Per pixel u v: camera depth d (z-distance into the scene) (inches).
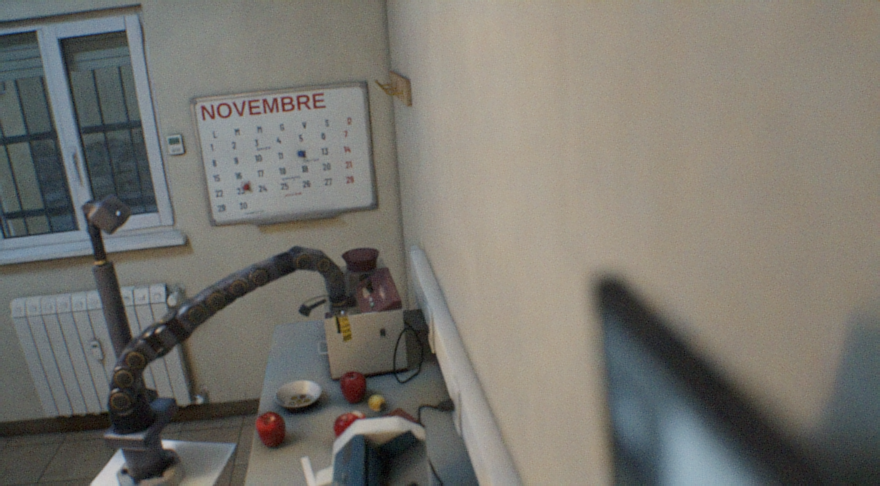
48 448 116.46
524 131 31.98
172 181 108.50
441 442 59.71
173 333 52.59
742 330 14.77
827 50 10.87
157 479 55.27
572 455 29.43
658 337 9.56
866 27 9.89
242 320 119.63
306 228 115.30
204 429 122.26
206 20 100.15
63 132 104.35
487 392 50.06
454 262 60.10
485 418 48.14
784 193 12.69
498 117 37.00
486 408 49.44
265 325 120.70
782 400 13.35
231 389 124.41
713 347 16.20
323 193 113.09
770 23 12.37
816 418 12.23
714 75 14.74
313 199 113.19
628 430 11.59
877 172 10.08
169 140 105.20
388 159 113.19
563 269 28.26
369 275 82.89
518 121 32.86
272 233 114.64
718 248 15.53
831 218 11.35
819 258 11.80
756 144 13.46
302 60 104.93
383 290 73.18
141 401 53.63
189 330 53.08
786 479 6.42
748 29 13.14
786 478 6.42
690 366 8.65
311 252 57.74
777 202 12.96
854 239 10.80
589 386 26.28
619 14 19.47
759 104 13.15
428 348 78.01
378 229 117.46
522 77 31.15
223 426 122.96
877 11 9.62
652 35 17.55
